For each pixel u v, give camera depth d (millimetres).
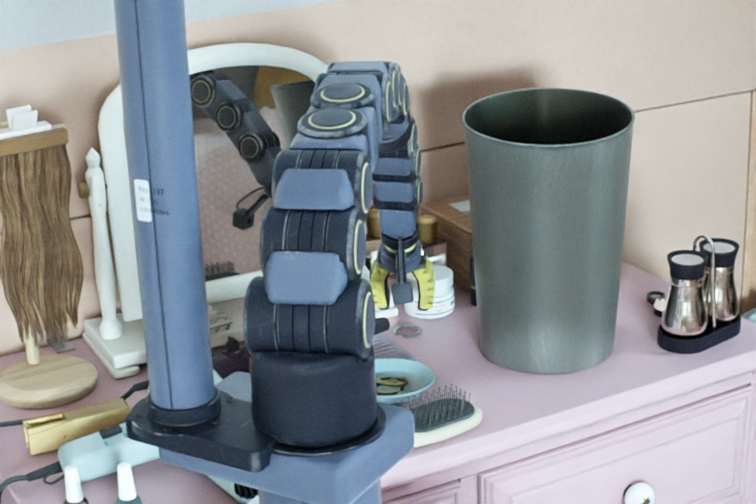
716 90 2271
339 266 1058
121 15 1002
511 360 1680
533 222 1573
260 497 1124
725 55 2259
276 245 1068
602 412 1598
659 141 2240
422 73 1986
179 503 1415
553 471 1599
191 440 1087
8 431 1575
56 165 1561
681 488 1710
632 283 1937
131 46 1006
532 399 1612
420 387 1629
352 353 1063
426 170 2037
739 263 2413
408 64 1971
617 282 1673
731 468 1747
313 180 1090
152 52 1005
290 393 1059
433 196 2056
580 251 1593
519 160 1541
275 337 1065
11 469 1490
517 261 1607
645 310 1845
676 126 2249
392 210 1627
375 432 1096
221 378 1515
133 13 996
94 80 1752
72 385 1646
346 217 1068
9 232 1558
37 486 1454
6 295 1579
